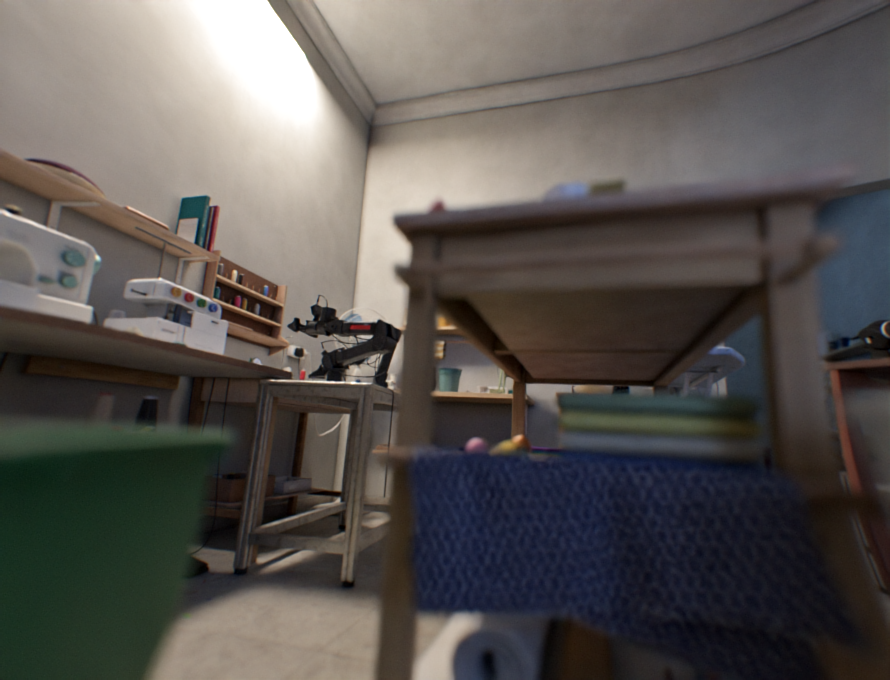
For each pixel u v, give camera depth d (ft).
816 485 1.530
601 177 10.653
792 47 10.088
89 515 1.006
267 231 8.722
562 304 2.600
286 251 9.257
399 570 2.076
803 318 1.836
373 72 11.432
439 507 1.793
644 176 10.376
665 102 10.589
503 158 11.464
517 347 3.863
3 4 5.533
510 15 9.737
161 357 4.903
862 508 1.473
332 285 10.876
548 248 2.228
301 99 9.763
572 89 11.225
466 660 2.198
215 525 7.488
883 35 9.723
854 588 1.657
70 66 5.813
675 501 1.586
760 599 1.476
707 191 1.940
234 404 7.518
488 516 1.776
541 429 9.876
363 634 3.906
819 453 1.737
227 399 6.784
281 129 9.128
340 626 4.039
